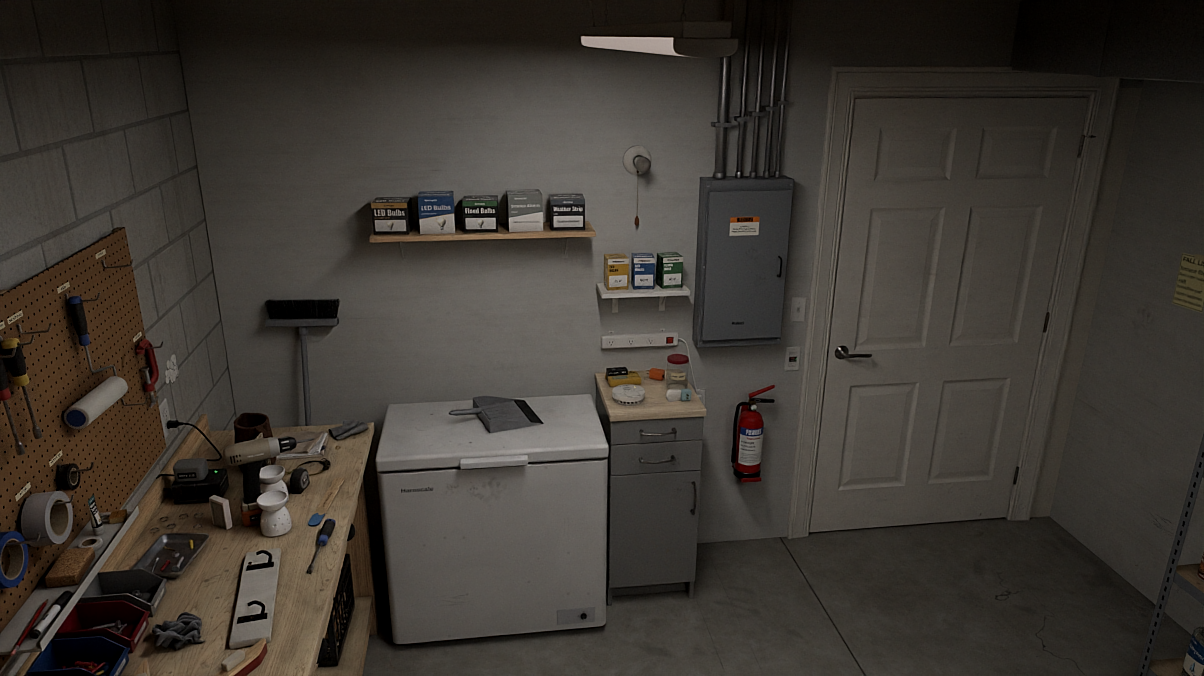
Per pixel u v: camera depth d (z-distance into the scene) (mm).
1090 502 3915
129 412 2362
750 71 3257
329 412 3484
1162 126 3413
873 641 3327
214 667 1907
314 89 3057
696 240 3458
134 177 2522
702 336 3478
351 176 3178
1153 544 3551
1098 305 3811
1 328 1753
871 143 3424
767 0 3134
